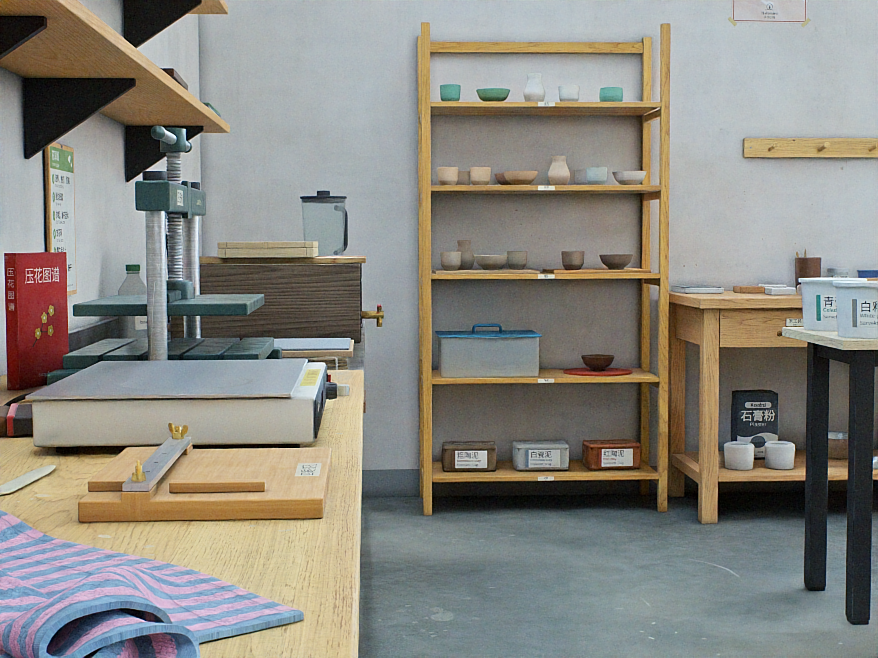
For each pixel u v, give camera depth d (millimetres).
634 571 4101
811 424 3832
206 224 5184
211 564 961
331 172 5197
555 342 5288
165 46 4275
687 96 5253
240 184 5181
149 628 702
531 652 3304
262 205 5191
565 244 5265
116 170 3421
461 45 5164
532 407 5300
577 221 5262
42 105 2492
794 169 5295
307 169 5191
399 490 5293
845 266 5331
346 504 1176
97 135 3183
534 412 5302
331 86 5176
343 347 2886
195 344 2141
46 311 2147
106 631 699
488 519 4868
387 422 5273
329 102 5179
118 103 2960
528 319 5276
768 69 5263
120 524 1097
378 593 3859
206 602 845
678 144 5263
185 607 833
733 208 5292
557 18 5206
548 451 5040
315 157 5190
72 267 2845
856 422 3488
